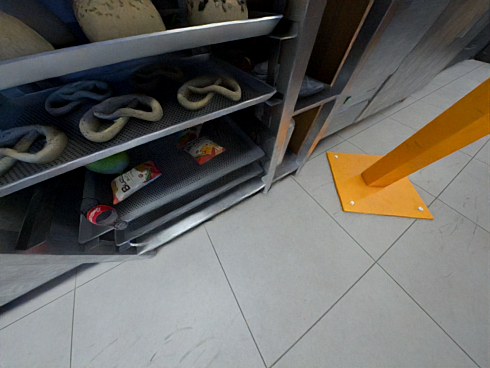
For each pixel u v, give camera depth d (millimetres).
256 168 554
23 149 199
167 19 272
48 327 442
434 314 436
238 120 897
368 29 265
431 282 484
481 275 487
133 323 447
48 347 414
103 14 128
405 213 619
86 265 547
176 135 537
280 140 382
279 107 297
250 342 417
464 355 381
